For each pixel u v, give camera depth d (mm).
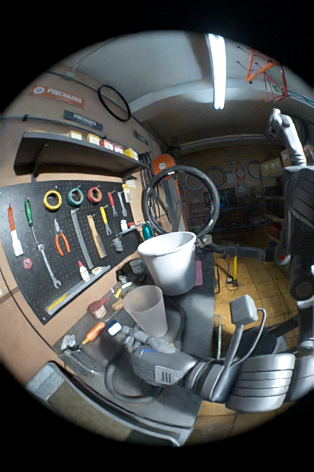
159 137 2161
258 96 605
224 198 3784
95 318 462
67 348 258
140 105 1015
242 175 3356
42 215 365
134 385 173
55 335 303
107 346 313
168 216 2020
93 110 555
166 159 1351
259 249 590
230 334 943
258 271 1750
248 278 1688
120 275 751
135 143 1222
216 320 1182
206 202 3996
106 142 562
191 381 77
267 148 2685
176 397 133
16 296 198
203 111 1453
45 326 278
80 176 583
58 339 307
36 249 330
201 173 949
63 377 135
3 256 176
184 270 515
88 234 623
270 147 2623
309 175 96
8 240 201
